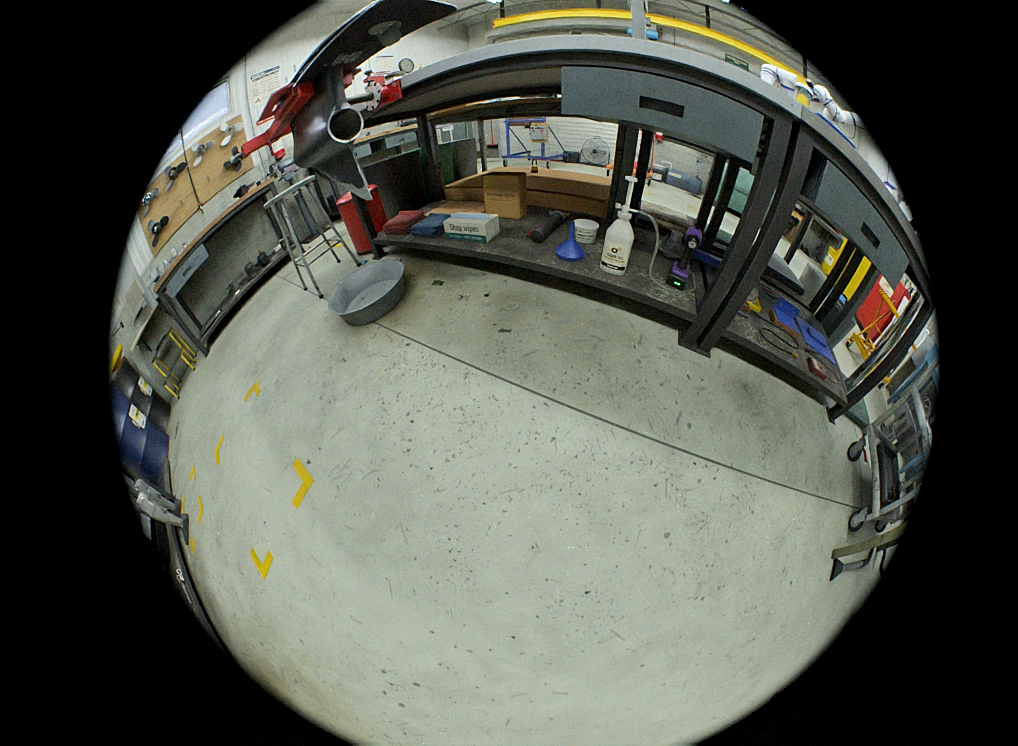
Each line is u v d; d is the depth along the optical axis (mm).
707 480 503
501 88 678
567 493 526
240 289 1193
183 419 526
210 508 313
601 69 270
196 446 458
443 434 622
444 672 234
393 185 1193
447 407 670
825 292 633
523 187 1022
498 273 1058
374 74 1243
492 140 3536
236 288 1223
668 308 724
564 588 389
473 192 1405
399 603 347
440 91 574
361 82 1215
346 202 1003
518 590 390
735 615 238
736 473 497
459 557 436
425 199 1482
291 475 510
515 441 609
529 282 1008
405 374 742
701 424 602
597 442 598
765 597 232
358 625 279
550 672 246
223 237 939
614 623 319
